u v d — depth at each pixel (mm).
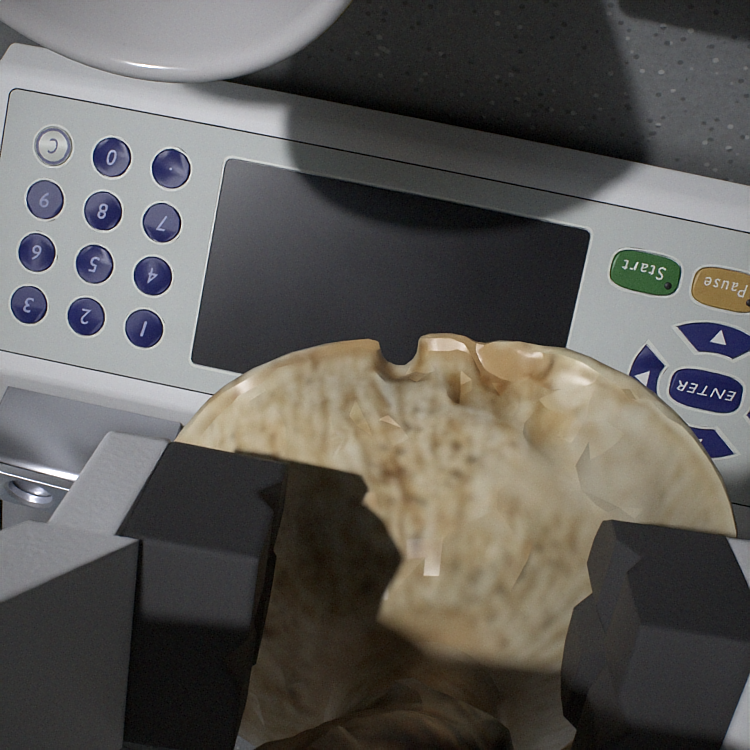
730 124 309
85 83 318
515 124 325
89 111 319
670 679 73
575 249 314
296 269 321
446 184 314
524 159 314
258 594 76
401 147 314
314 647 94
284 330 324
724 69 295
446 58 310
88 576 67
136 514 73
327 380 103
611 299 315
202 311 325
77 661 69
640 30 290
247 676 79
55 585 65
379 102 328
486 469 94
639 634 71
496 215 314
